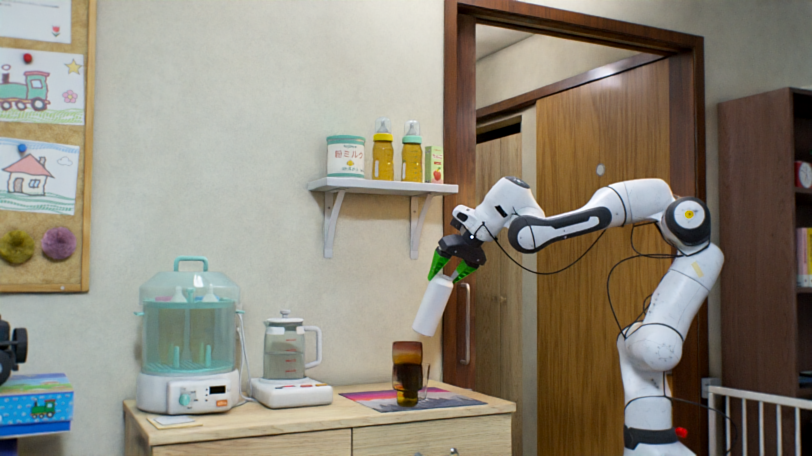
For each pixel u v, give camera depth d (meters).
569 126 3.647
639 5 2.730
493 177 4.446
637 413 1.857
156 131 1.969
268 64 2.110
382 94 2.261
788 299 2.586
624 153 3.307
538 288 3.828
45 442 1.824
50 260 1.835
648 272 3.160
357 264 2.202
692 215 1.836
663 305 1.860
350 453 1.701
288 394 1.795
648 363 1.793
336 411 1.765
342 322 2.173
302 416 1.703
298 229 2.127
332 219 2.128
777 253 2.628
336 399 1.926
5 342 1.518
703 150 2.830
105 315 1.895
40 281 1.823
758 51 2.997
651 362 1.788
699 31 2.858
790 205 2.589
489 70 4.396
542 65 3.944
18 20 1.827
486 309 4.472
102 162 1.908
